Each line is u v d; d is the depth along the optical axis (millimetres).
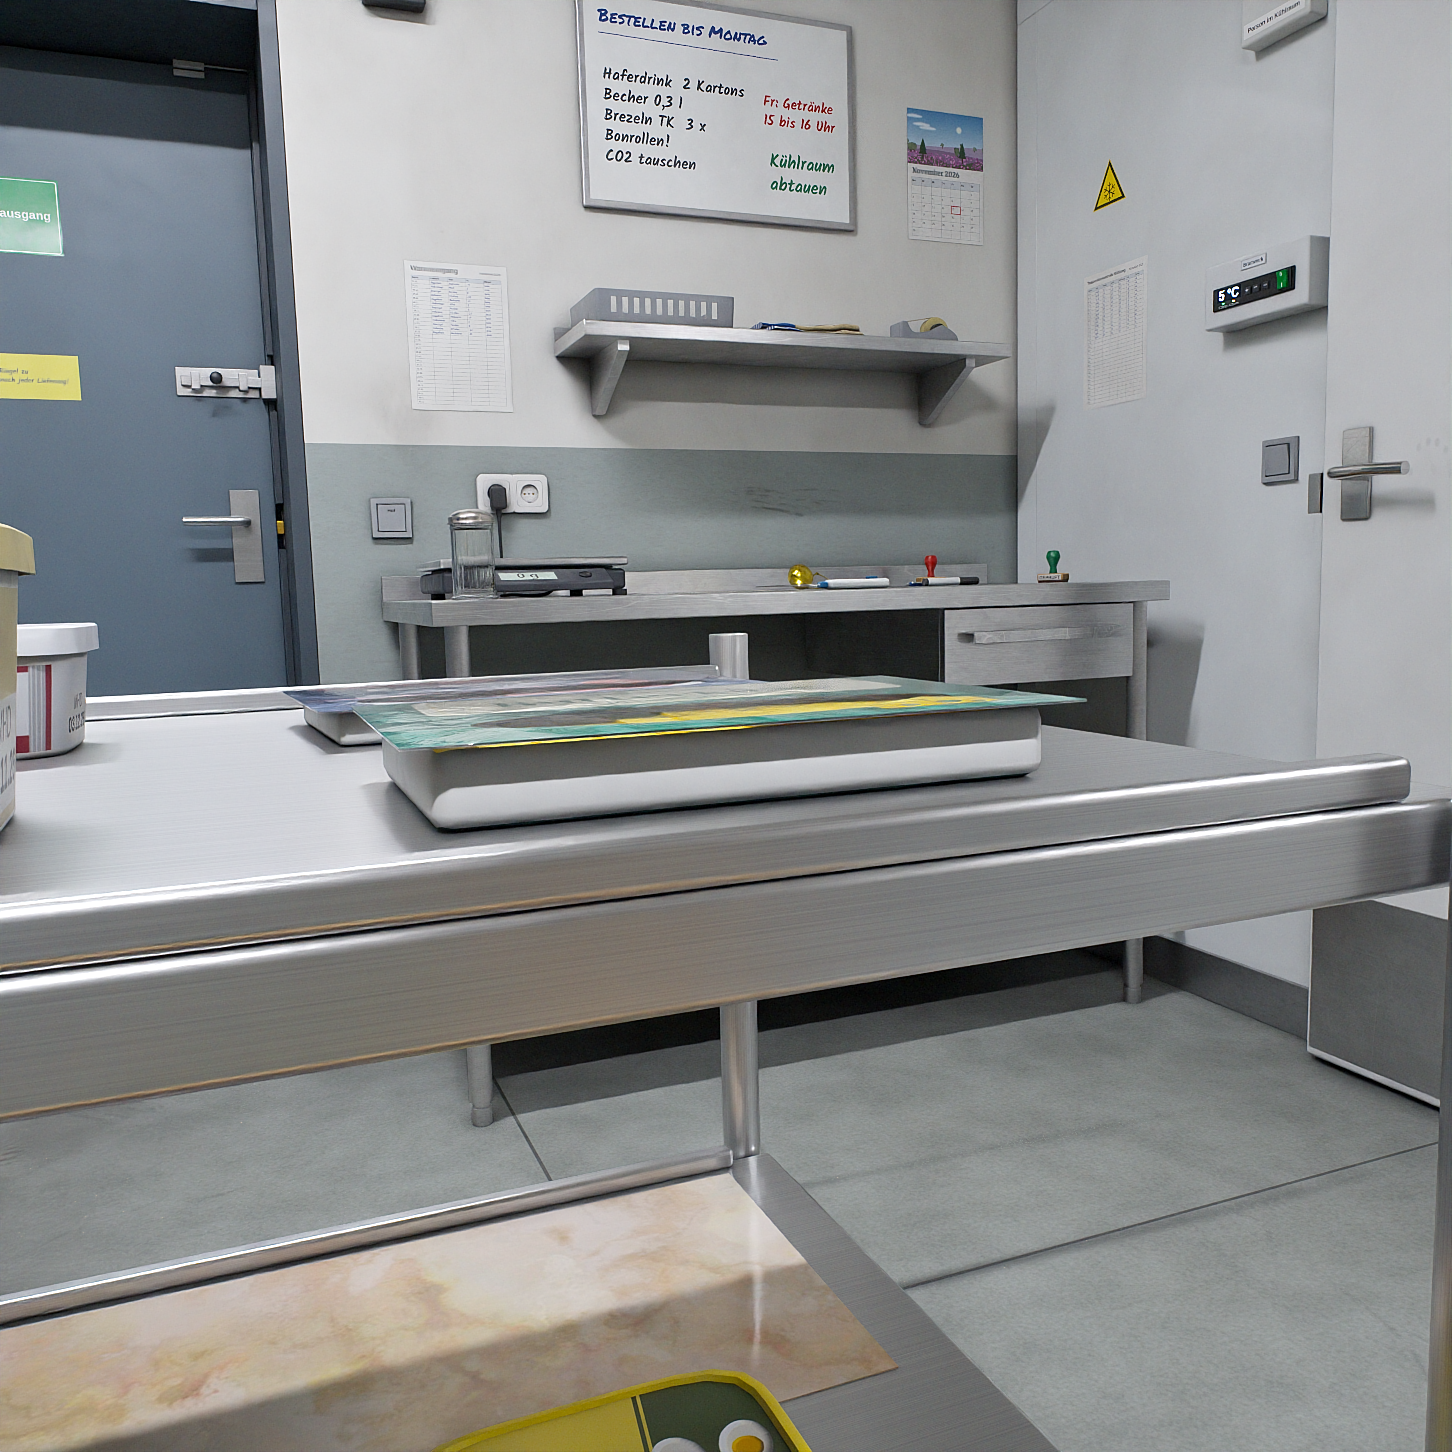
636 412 2709
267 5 2357
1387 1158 1862
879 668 2536
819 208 2809
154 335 2605
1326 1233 1656
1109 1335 1447
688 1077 2245
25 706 477
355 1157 1960
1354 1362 1384
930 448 2995
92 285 2553
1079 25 2757
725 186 2720
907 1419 552
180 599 2674
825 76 2783
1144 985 2680
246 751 489
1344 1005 2156
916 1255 1631
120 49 2502
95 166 2534
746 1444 453
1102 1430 1286
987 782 365
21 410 2527
